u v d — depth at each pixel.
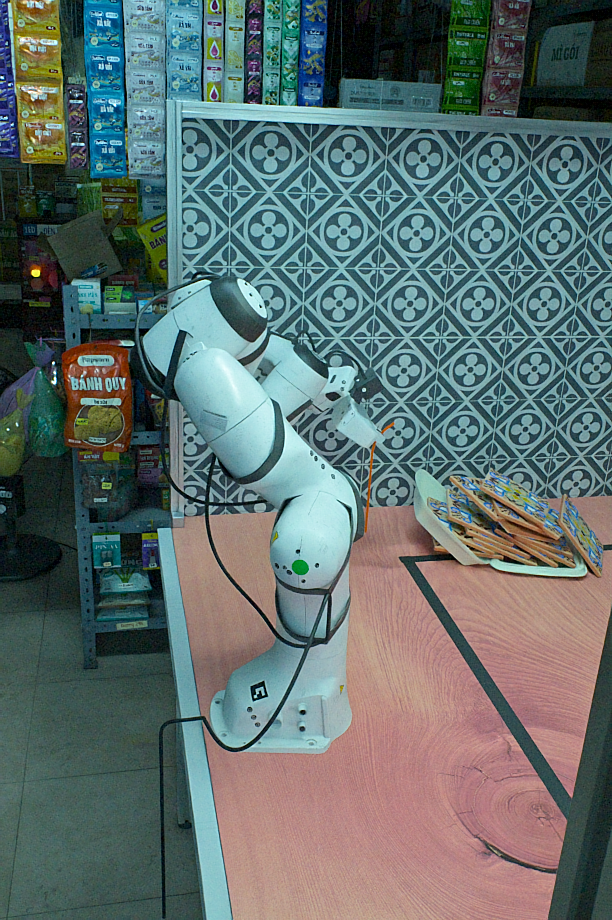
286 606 1.290
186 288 1.363
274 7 2.173
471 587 1.815
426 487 2.017
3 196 8.426
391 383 2.039
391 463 2.118
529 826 1.216
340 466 2.092
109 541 2.759
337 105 6.878
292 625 1.298
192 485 2.029
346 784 1.273
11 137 2.178
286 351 1.656
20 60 2.090
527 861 1.159
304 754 1.327
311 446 2.056
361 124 1.778
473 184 1.903
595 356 2.126
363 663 1.550
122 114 2.192
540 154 1.910
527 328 2.059
